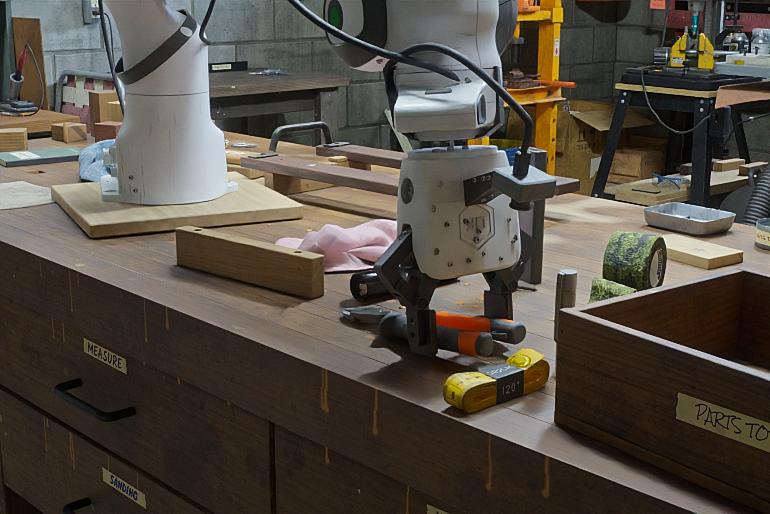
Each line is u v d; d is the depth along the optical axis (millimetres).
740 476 681
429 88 881
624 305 819
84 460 1400
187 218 1393
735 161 4426
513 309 1079
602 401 768
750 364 903
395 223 1319
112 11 1422
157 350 1111
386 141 5259
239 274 1170
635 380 741
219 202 1471
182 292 1130
